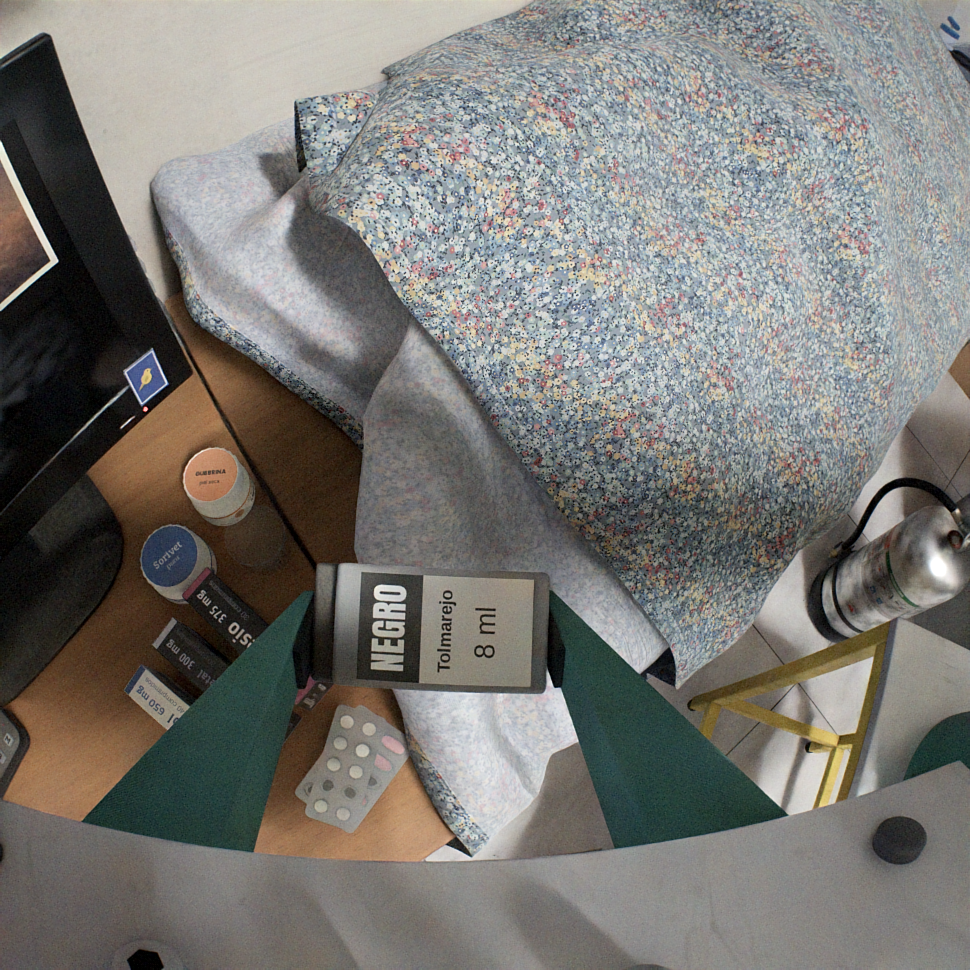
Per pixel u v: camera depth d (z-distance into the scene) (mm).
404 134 327
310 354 450
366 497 382
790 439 476
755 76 422
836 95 397
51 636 415
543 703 419
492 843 1031
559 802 1070
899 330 493
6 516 375
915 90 476
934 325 571
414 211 324
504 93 345
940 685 536
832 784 967
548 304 366
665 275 403
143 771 87
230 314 422
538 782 425
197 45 385
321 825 389
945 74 529
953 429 1498
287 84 475
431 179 325
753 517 460
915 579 908
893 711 524
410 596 147
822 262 457
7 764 358
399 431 367
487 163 334
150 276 550
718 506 434
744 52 439
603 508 409
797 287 452
